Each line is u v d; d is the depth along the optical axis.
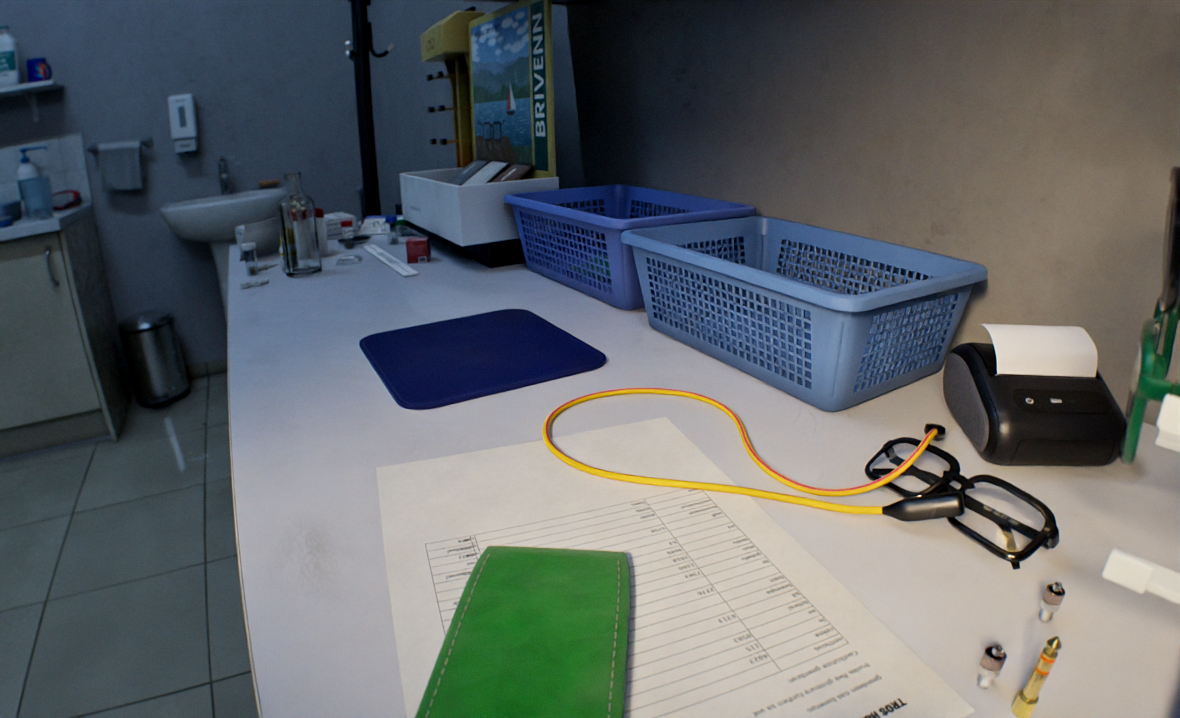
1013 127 0.487
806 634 0.264
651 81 0.922
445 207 0.935
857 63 0.614
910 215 0.602
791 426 0.456
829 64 0.645
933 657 0.243
